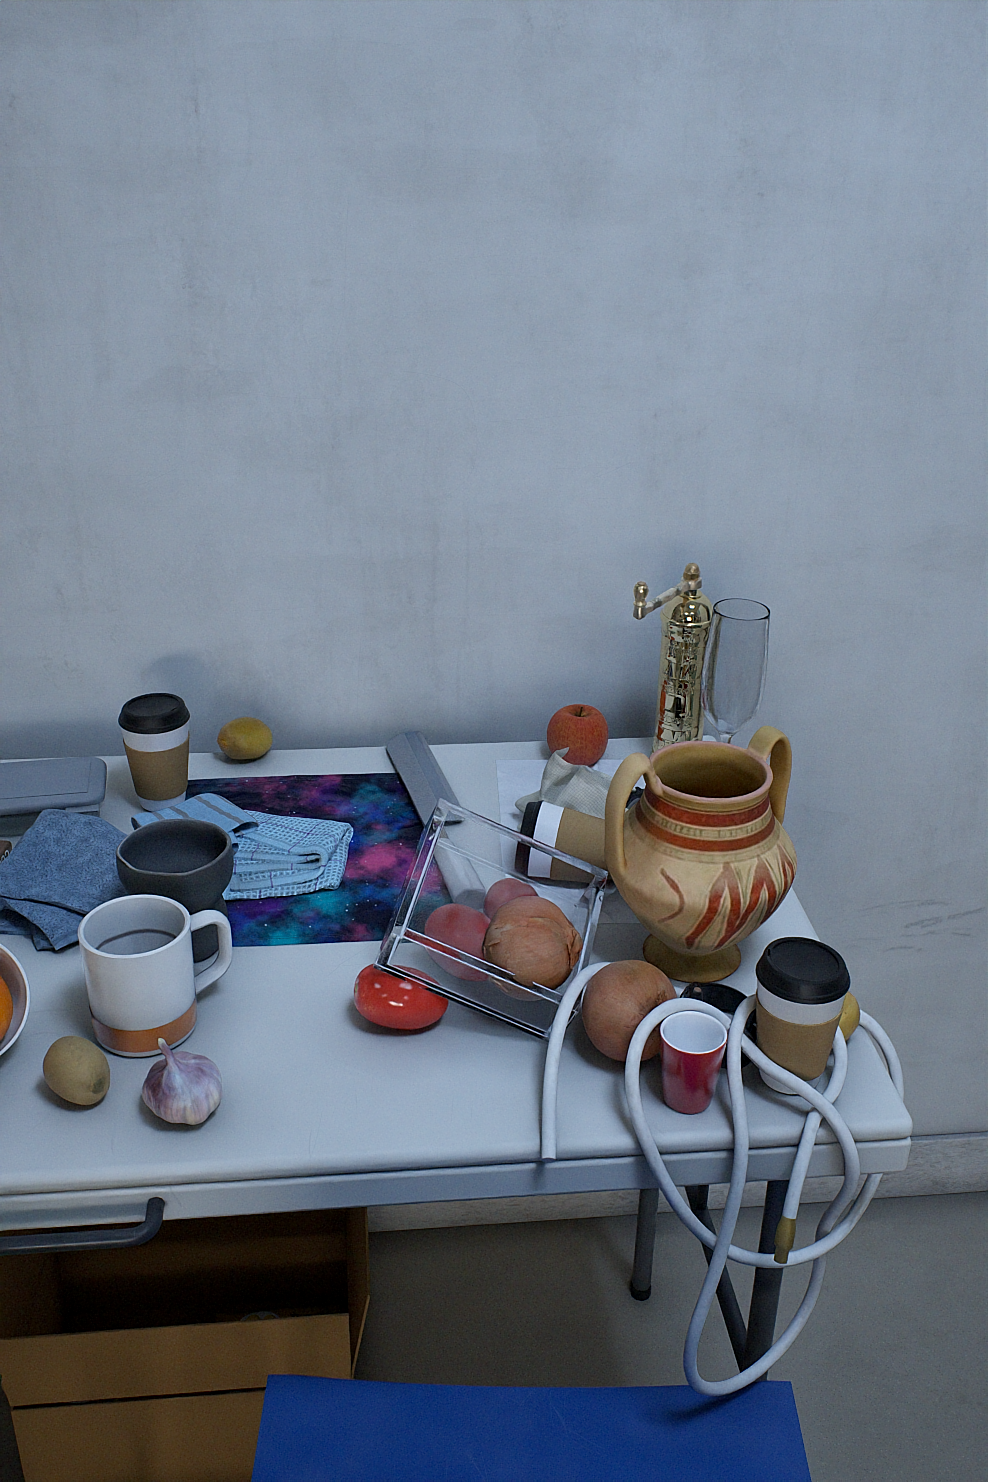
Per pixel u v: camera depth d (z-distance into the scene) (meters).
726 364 1.435
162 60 1.261
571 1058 1.099
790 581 1.550
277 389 1.401
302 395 1.407
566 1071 1.086
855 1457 1.628
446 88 1.294
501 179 1.334
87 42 1.249
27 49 1.246
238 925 1.243
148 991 1.063
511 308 1.389
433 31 1.272
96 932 1.102
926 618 1.587
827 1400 1.693
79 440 1.405
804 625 1.576
